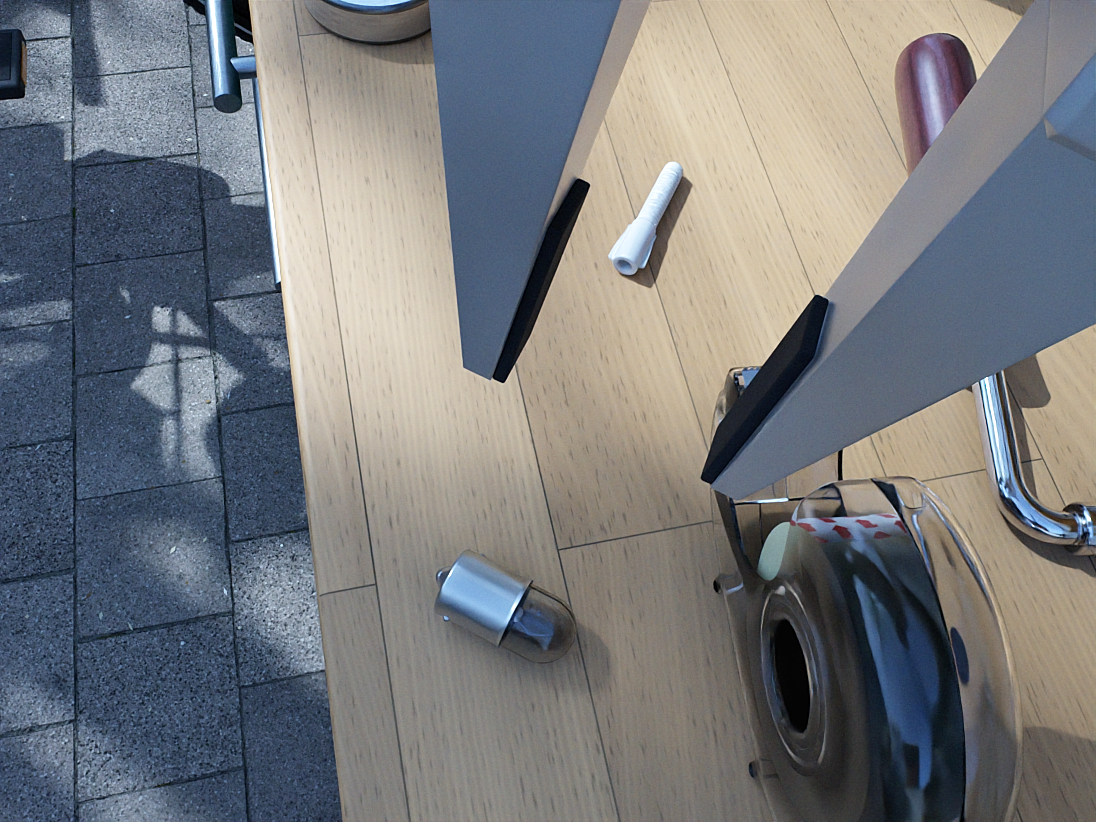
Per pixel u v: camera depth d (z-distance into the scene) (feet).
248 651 3.376
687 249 0.866
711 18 1.000
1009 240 0.294
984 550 0.757
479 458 0.761
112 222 4.131
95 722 3.238
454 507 0.741
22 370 3.792
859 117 0.953
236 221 4.179
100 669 3.315
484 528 0.735
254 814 3.148
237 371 3.859
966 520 0.767
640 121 0.930
